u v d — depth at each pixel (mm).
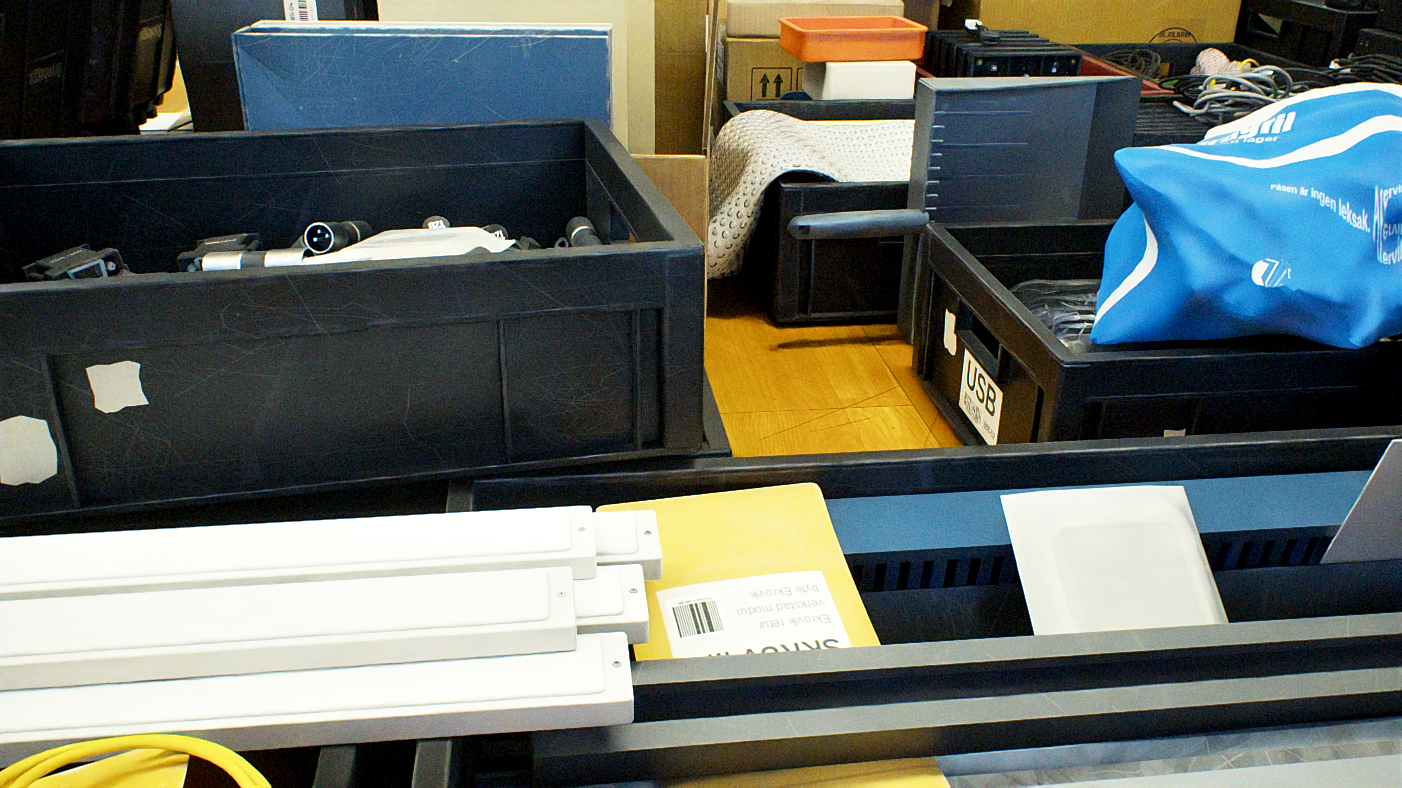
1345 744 531
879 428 1002
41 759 378
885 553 611
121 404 554
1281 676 533
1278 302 724
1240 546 642
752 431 994
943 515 636
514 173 836
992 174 1147
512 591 478
